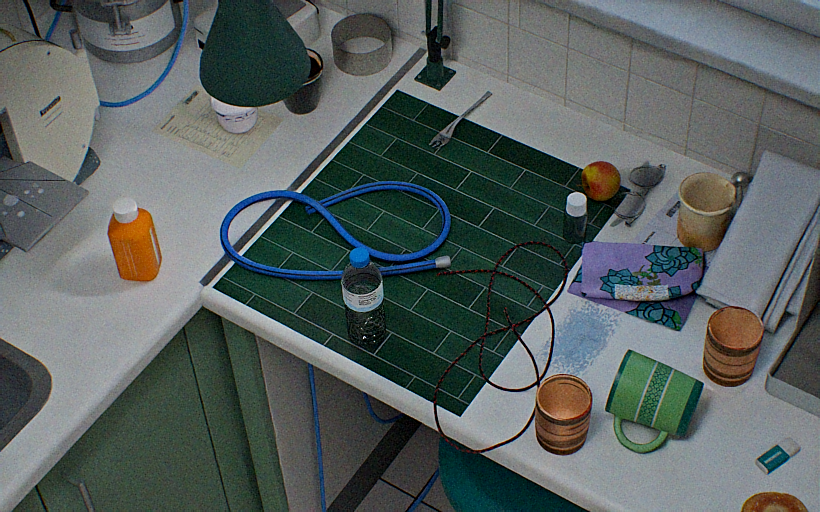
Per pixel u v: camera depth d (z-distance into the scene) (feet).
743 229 6.879
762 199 6.891
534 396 6.704
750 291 6.801
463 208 7.461
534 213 7.418
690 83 7.270
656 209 7.403
